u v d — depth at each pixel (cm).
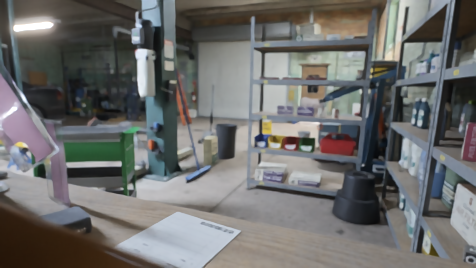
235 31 959.7
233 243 40.6
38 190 58.9
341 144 271.1
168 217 48.0
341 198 239.9
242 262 36.1
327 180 309.9
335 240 42.0
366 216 228.9
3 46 430.1
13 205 51.1
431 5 308.1
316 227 224.6
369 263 36.4
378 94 310.5
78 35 1035.4
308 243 41.0
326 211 255.5
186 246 39.2
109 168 249.5
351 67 888.6
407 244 179.9
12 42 438.3
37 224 17.8
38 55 1231.7
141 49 297.7
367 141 379.2
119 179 220.2
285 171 312.5
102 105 1234.1
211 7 895.9
